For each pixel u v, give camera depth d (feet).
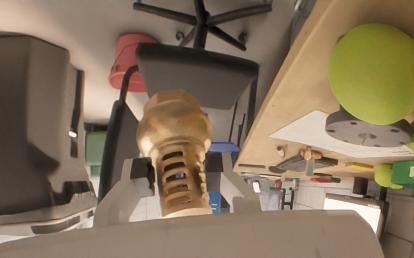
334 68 0.335
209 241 0.268
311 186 6.414
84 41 2.099
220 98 2.602
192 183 0.365
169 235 0.257
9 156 2.051
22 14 1.165
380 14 0.246
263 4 1.870
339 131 0.680
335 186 4.908
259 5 1.717
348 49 0.284
